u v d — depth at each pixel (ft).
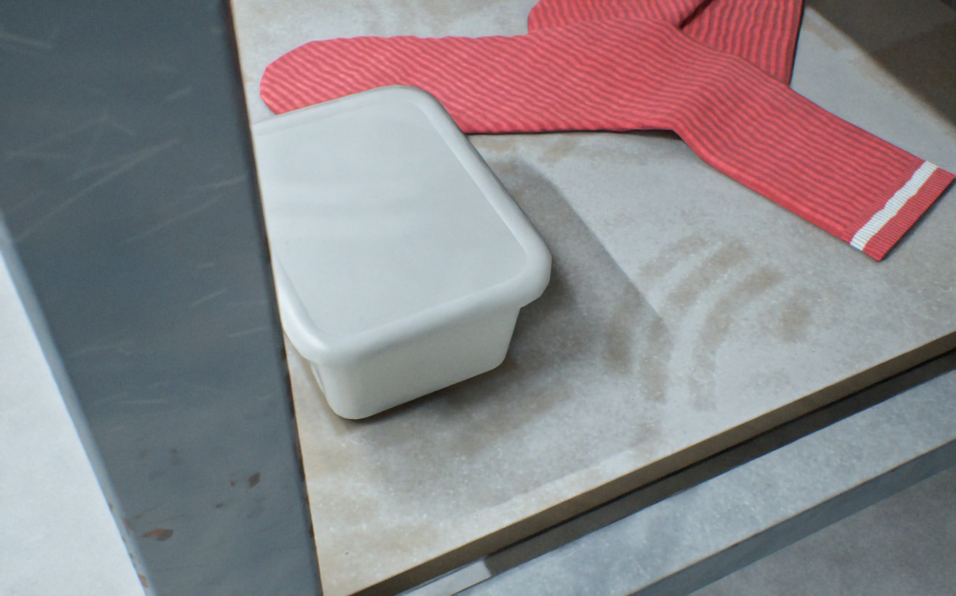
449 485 1.338
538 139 1.784
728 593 2.138
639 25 1.944
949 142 1.817
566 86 1.856
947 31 2.035
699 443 1.397
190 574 0.786
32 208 0.502
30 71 0.454
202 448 0.689
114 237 0.536
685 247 1.629
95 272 0.546
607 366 1.472
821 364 1.488
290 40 1.941
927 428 1.492
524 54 1.907
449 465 1.357
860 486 1.433
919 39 2.015
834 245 1.644
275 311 0.639
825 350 1.505
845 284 1.591
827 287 1.585
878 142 1.786
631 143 1.786
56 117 0.475
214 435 0.685
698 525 1.377
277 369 0.668
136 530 0.717
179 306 0.591
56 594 2.086
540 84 1.857
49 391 2.402
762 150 1.762
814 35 2.011
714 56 1.897
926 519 2.267
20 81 0.455
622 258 1.609
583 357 1.481
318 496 1.321
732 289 1.576
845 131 1.802
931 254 1.639
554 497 1.332
